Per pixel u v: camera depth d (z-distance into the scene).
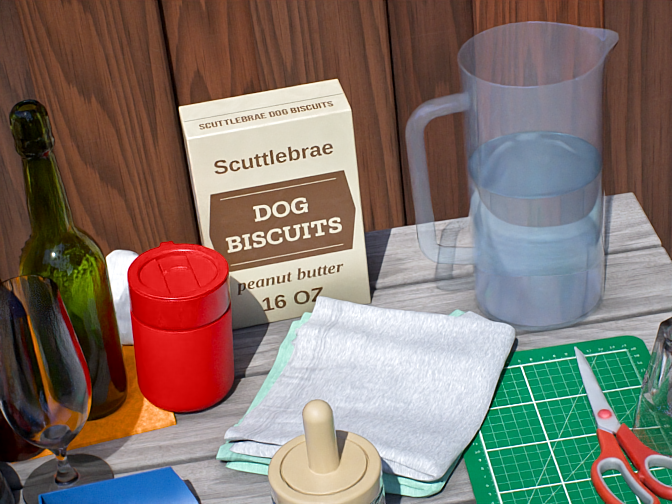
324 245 1.382
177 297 1.244
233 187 1.333
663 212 1.830
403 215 1.772
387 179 1.741
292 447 1.140
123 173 1.693
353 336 1.344
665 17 1.696
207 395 1.302
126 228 1.730
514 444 1.243
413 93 1.706
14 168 1.689
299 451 1.135
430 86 1.704
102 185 1.698
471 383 1.282
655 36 1.706
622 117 1.755
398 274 1.460
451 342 1.324
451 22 1.667
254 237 1.364
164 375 1.286
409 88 1.702
